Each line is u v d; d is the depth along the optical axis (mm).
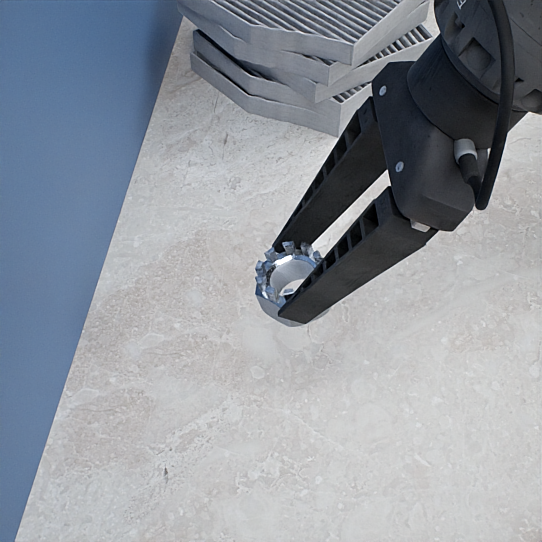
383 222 506
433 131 484
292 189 1045
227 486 866
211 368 929
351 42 978
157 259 996
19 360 779
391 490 865
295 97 1059
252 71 1063
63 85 784
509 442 890
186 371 927
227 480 869
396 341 946
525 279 985
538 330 953
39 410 852
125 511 853
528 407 909
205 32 1052
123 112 979
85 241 914
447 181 487
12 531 829
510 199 1040
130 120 1012
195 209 1030
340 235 1013
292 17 999
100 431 894
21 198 728
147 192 1042
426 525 848
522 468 877
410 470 875
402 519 851
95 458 880
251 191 1044
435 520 850
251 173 1057
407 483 869
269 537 842
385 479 870
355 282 559
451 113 477
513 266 994
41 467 875
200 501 859
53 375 878
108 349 940
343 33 978
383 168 578
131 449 885
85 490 864
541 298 973
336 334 950
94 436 891
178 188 1045
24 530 844
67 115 806
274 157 1069
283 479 870
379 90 541
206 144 1078
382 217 508
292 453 883
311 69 1004
